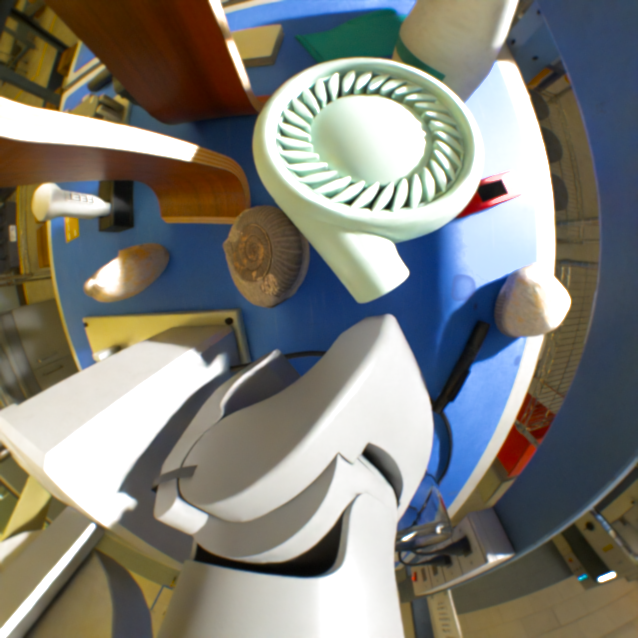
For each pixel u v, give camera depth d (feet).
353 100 0.230
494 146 0.498
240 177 0.501
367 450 0.257
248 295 0.592
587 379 0.382
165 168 0.345
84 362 0.903
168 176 0.454
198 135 0.566
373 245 0.283
